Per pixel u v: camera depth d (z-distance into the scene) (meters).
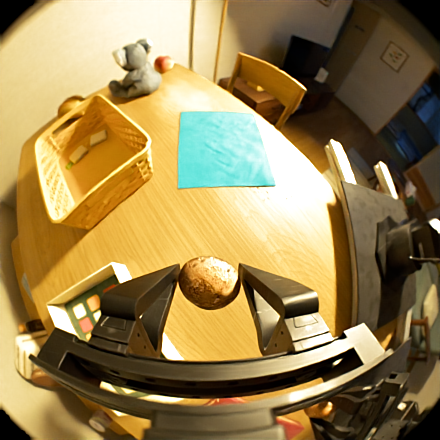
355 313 0.272
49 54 0.211
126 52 0.283
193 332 0.252
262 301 0.107
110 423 0.266
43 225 0.270
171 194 0.330
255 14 0.529
